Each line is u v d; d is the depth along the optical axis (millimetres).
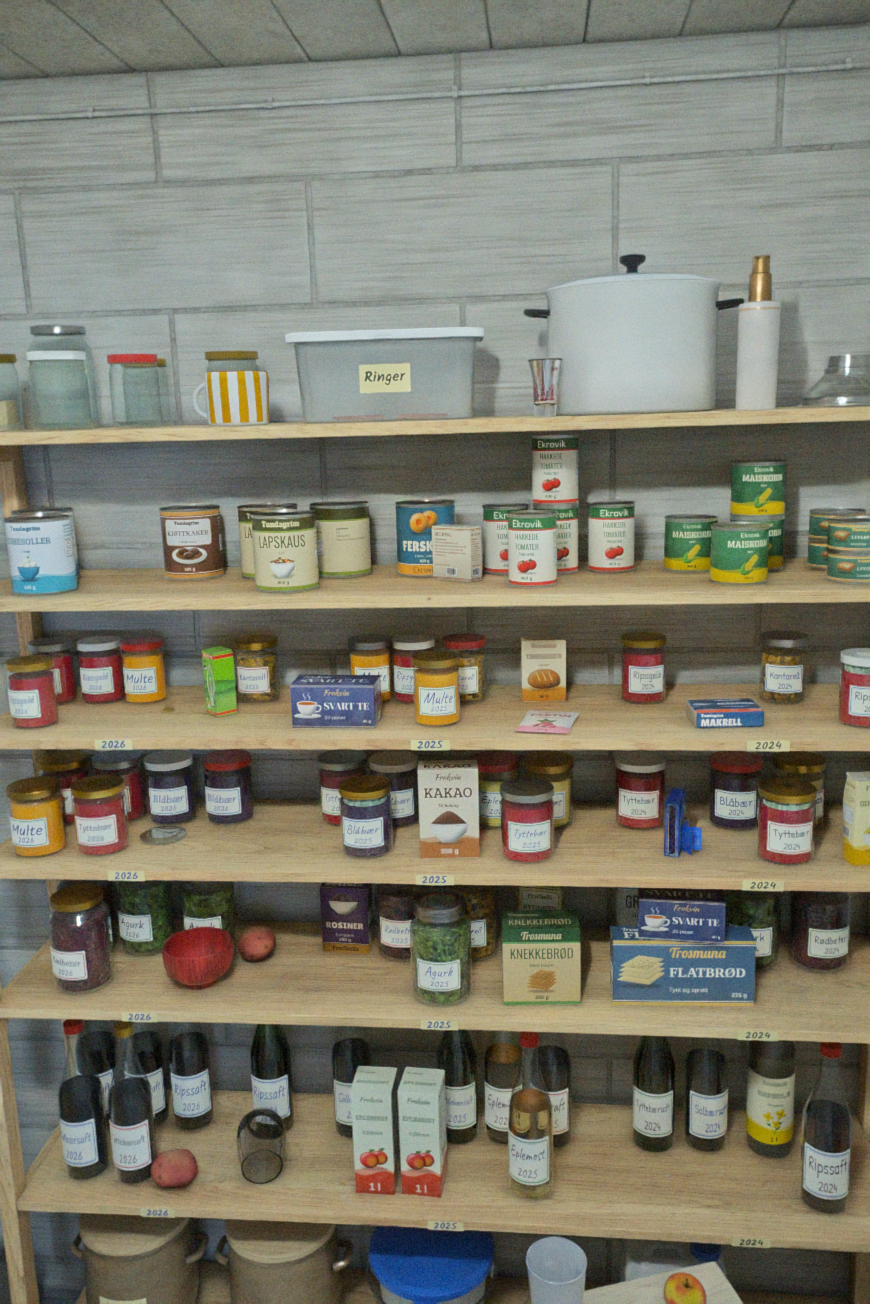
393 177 1788
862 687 1619
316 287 1841
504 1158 1981
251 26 1595
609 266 1784
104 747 1706
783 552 1858
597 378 1554
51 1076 2243
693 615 1898
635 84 1716
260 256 1837
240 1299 2011
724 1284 1693
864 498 1825
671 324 1525
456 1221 1837
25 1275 1955
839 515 1687
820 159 1718
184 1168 1916
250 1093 2191
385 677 1845
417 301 1830
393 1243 2047
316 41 1667
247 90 1781
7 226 1868
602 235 1775
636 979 1768
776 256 1756
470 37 1670
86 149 1827
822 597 1545
